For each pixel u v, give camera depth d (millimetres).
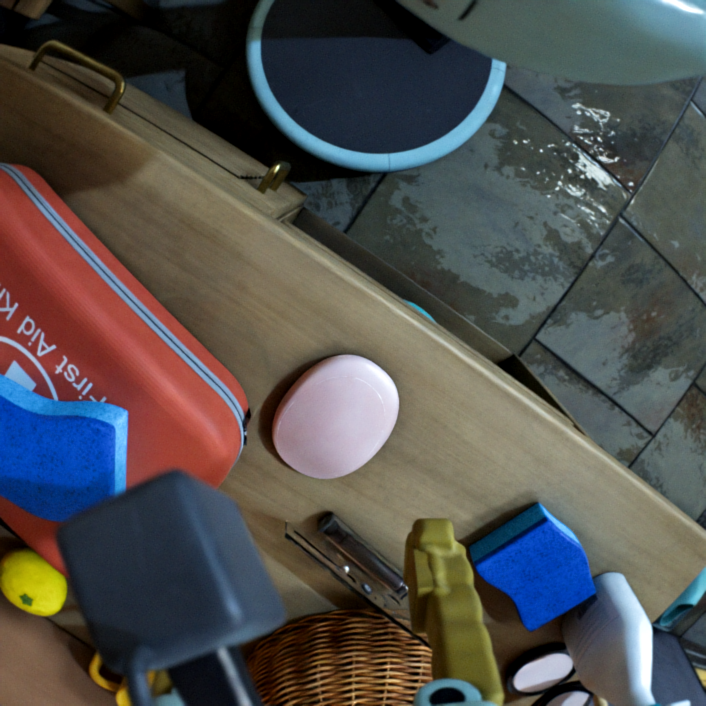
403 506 396
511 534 385
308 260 344
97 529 68
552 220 1076
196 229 337
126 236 337
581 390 1187
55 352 275
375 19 781
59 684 383
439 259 1102
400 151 848
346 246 1004
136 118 518
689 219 1069
